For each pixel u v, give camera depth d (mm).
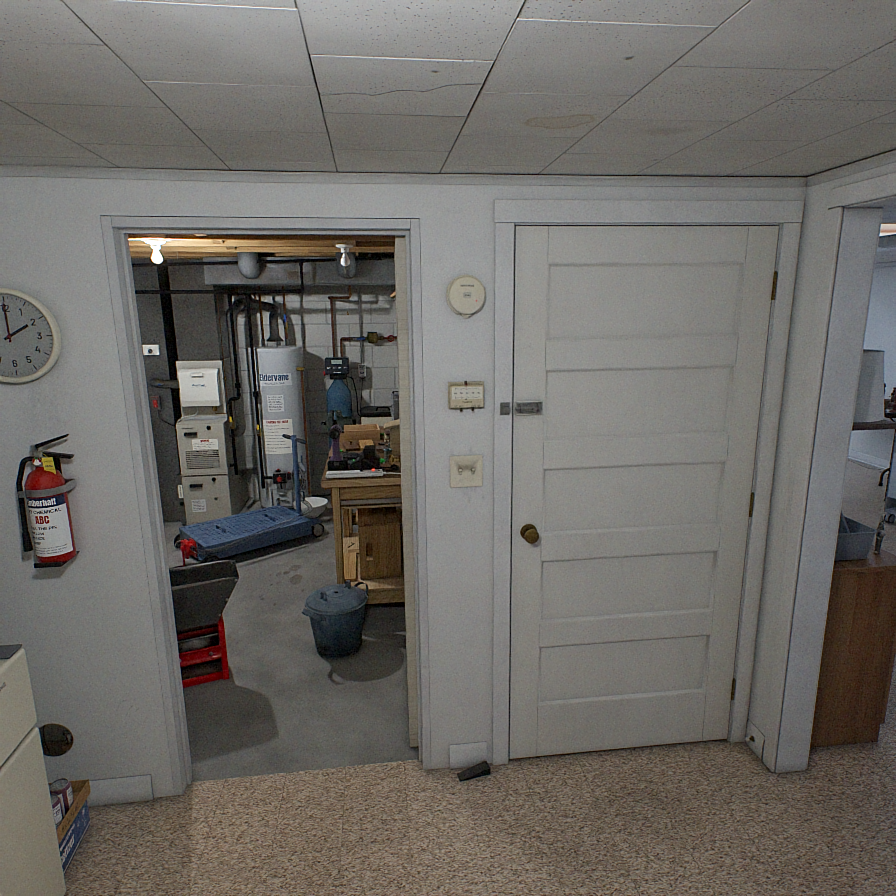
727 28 958
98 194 1856
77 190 1847
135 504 2070
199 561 4479
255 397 5186
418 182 1950
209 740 2616
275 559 4496
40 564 1948
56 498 1937
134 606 2147
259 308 5290
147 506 2074
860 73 1158
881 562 2410
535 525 2261
